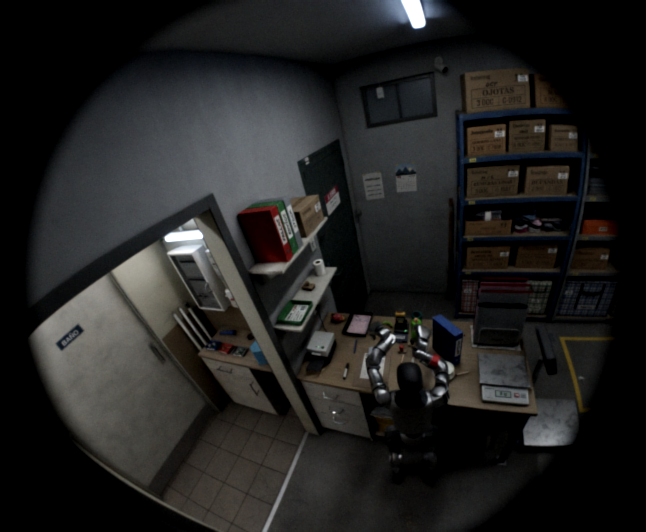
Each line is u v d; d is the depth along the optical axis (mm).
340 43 1600
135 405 1903
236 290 1435
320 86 2210
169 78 932
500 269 2527
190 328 2351
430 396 1205
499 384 1401
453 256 3079
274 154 1614
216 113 1174
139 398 1939
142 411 1953
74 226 684
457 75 2078
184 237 1834
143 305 1946
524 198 2056
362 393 1769
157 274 2056
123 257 818
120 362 1820
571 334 2388
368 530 1573
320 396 1917
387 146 2648
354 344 2006
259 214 1265
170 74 933
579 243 2187
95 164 726
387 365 1778
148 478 1922
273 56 1530
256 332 1611
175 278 2211
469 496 1586
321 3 871
